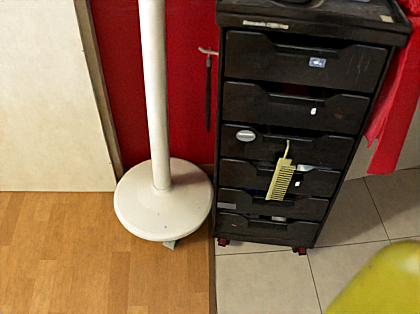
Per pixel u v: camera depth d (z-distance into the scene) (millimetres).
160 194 1196
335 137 810
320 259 1203
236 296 1113
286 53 656
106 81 1133
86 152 1229
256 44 676
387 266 356
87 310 1067
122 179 1286
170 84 1161
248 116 805
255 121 812
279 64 700
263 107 781
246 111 795
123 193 1236
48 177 1318
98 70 1058
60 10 860
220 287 1134
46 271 1152
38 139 1177
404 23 595
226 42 683
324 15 589
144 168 1314
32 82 1012
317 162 875
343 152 839
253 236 1151
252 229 1079
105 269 1169
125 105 1208
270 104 742
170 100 1207
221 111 836
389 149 773
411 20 587
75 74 1002
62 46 935
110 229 1278
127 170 1427
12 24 876
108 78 1125
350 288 409
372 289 374
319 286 1134
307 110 739
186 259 1203
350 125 779
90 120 1127
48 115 1105
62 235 1253
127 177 1289
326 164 875
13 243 1220
